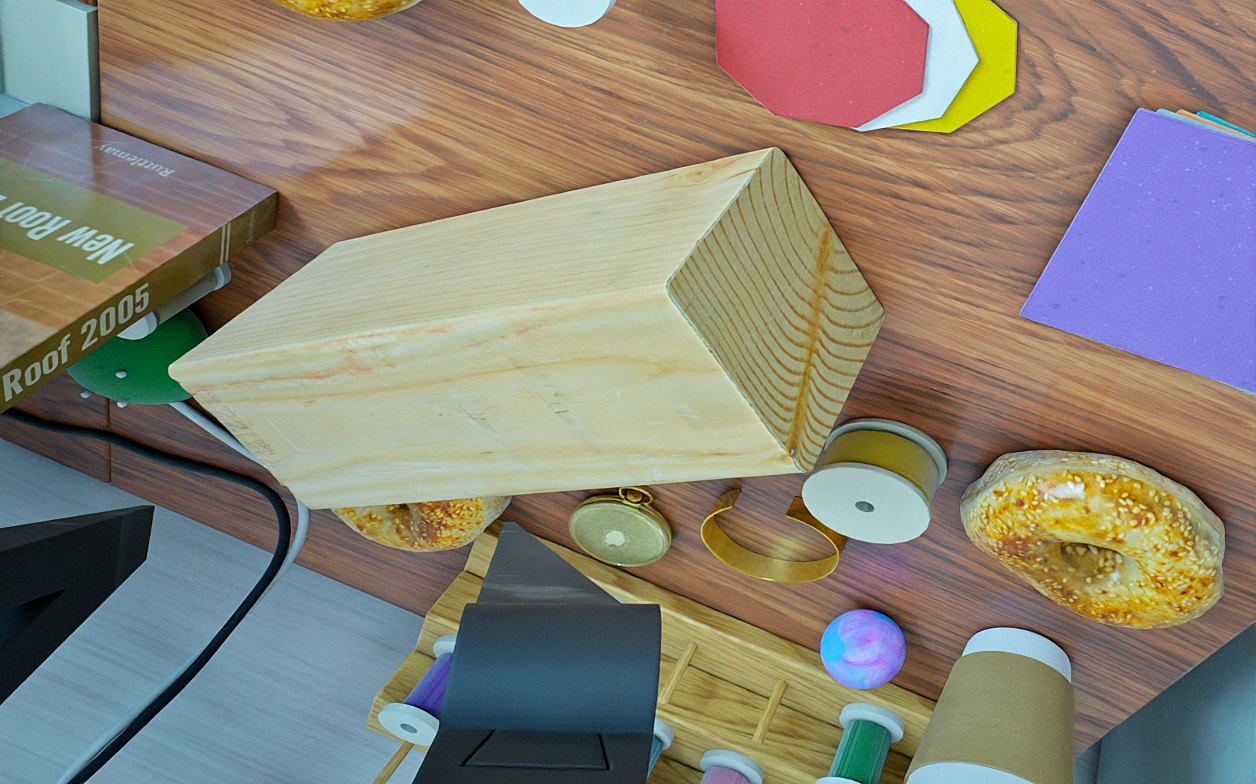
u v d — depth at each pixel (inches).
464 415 13.55
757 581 19.84
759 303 12.79
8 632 5.66
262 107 16.56
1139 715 25.28
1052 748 16.51
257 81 16.29
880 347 15.89
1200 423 15.08
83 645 22.11
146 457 22.82
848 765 19.26
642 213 13.64
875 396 16.46
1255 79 12.18
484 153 15.87
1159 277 13.29
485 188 16.25
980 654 18.02
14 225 15.29
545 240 14.00
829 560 18.75
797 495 18.21
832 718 20.80
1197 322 13.50
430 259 14.96
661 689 20.48
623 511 19.18
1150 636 17.79
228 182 17.26
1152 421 15.29
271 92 16.34
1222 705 22.17
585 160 15.43
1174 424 15.21
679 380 12.14
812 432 12.92
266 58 15.98
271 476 22.30
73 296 14.57
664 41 13.98
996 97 13.07
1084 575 15.78
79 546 6.05
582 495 19.82
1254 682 21.55
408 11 14.81
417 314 13.18
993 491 15.45
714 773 19.90
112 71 17.00
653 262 12.07
